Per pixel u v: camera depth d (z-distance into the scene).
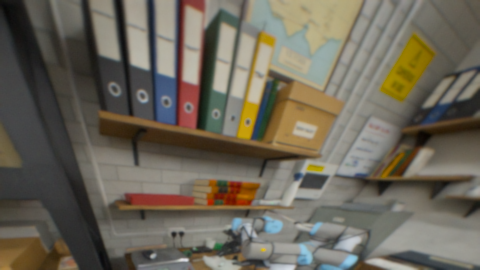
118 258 1.199
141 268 0.860
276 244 0.485
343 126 1.141
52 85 0.579
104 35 0.425
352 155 1.332
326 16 0.732
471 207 1.150
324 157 1.260
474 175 1.106
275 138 0.776
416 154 1.266
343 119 1.105
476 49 1.089
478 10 0.953
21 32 0.422
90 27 0.412
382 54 0.925
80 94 0.636
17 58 0.250
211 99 0.588
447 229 1.340
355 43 0.845
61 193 0.367
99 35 0.423
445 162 1.279
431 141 1.310
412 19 0.865
